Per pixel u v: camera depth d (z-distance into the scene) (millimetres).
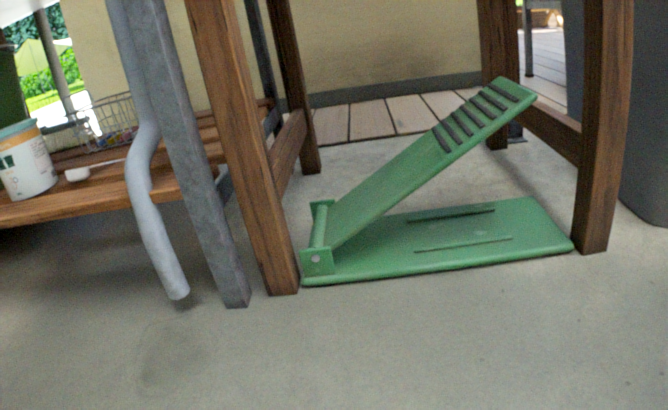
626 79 348
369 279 492
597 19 332
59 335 484
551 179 649
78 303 552
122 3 391
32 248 776
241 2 1224
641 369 291
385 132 1006
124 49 412
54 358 441
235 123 398
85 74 1350
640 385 278
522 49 2060
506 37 748
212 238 443
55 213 442
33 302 572
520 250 468
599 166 395
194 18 349
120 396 377
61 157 739
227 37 357
